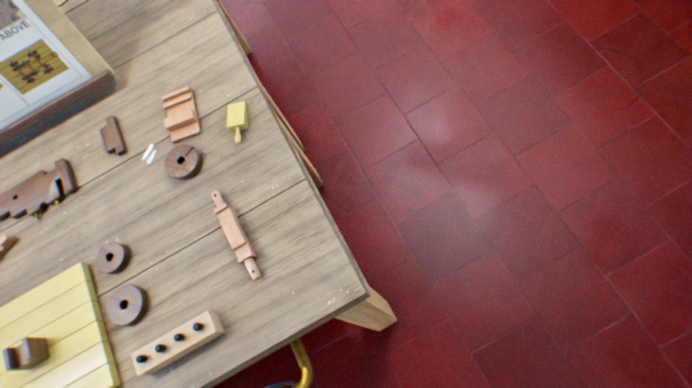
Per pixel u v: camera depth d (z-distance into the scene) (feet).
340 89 4.923
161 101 1.968
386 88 4.821
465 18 4.928
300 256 1.618
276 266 1.622
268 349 1.547
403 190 4.407
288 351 4.102
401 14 5.102
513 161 4.300
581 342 3.694
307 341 4.100
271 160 1.770
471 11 4.944
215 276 1.653
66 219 1.856
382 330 4.012
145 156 1.887
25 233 1.870
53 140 2.007
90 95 2.055
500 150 4.360
